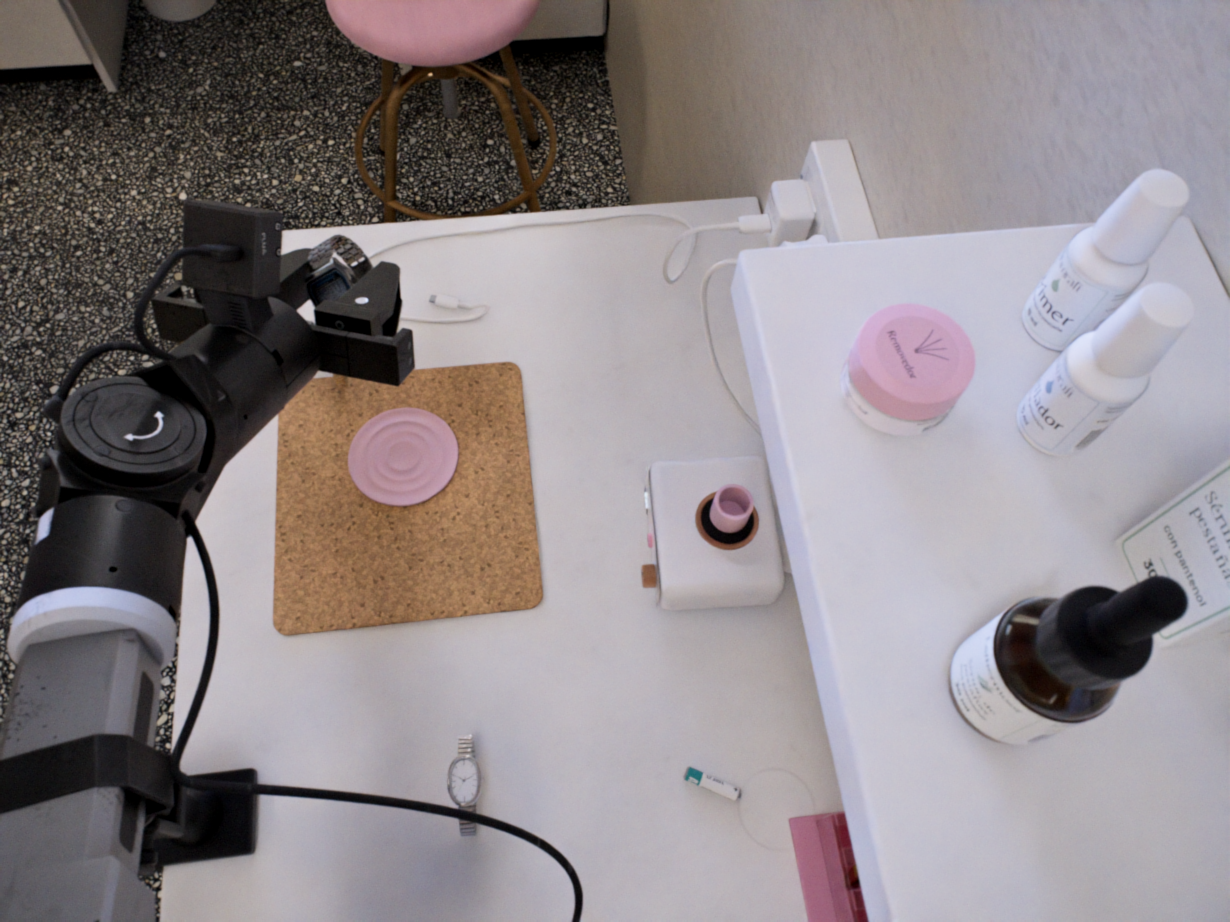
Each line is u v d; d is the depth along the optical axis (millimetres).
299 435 848
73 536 379
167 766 361
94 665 356
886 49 647
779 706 764
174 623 389
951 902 264
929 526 313
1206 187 368
